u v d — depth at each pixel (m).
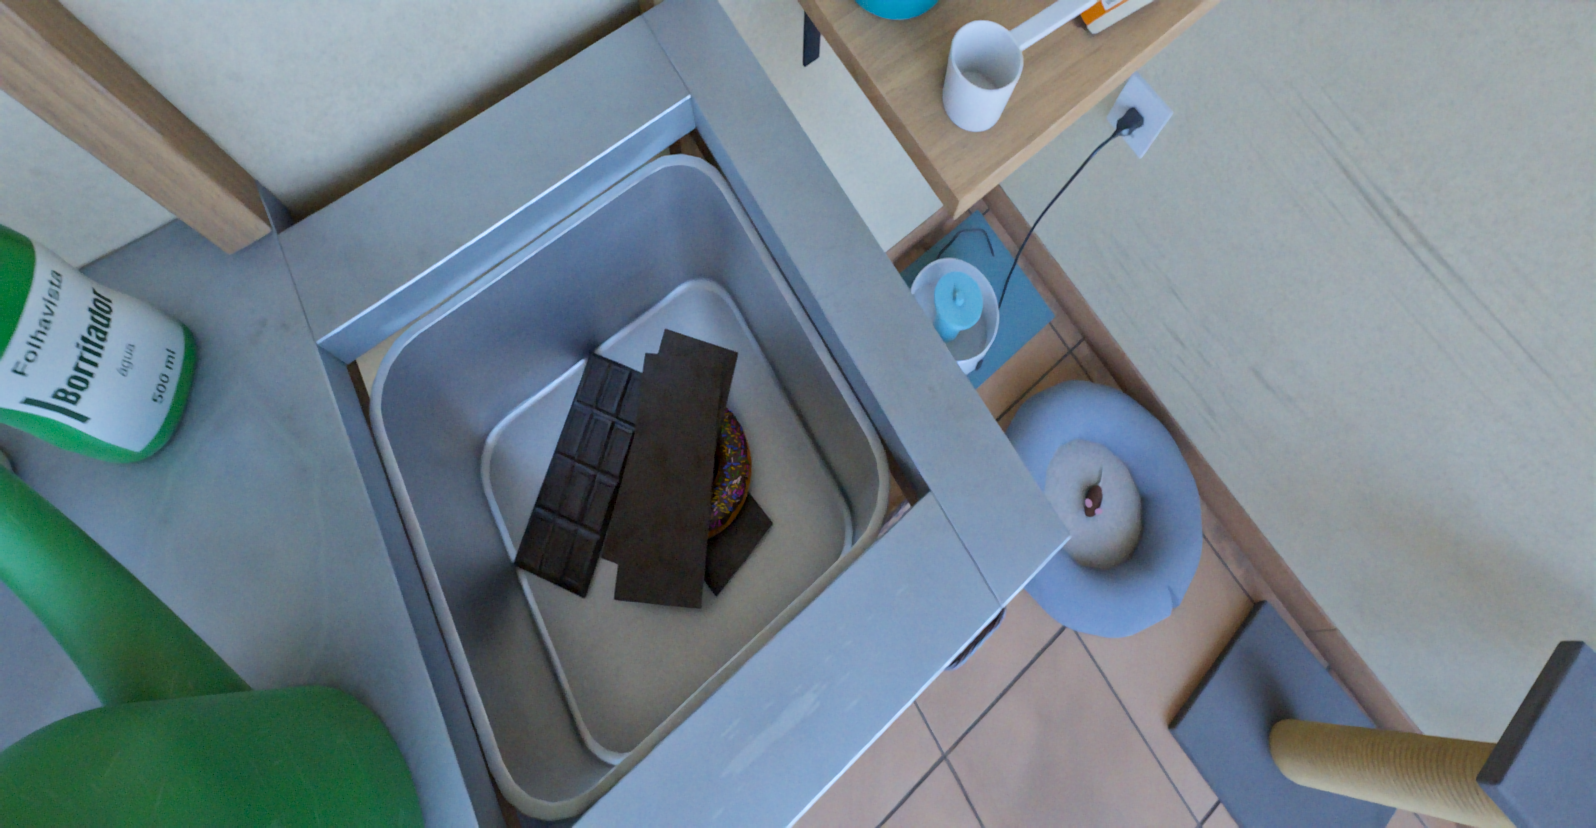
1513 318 0.723
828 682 0.338
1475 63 0.661
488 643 0.409
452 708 0.344
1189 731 1.092
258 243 0.416
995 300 1.279
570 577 0.521
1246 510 1.163
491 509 0.542
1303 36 0.770
